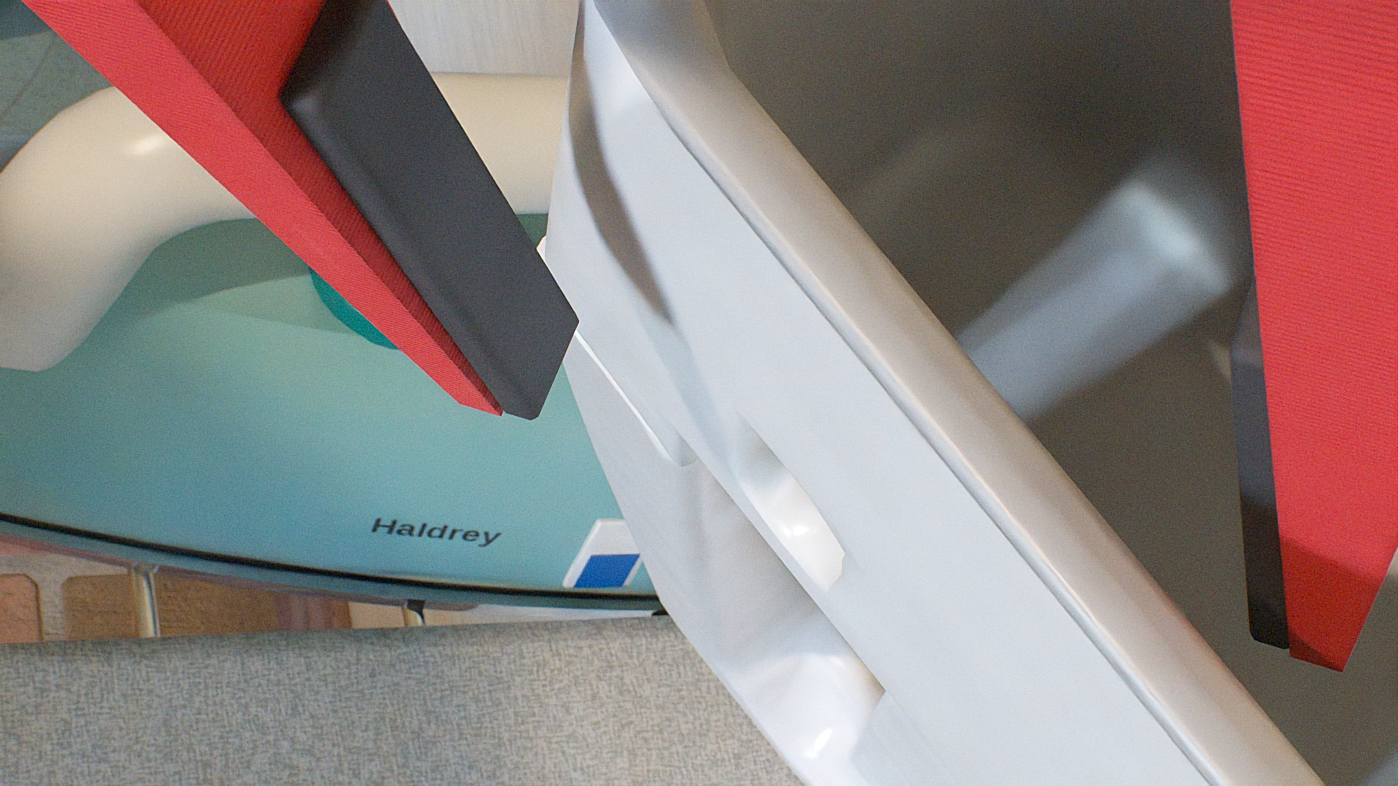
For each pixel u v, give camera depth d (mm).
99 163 526
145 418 586
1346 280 75
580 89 120
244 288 585
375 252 114
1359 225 71
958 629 123
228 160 106
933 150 161
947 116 160
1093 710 108
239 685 601
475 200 117
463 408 599
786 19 128
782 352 115
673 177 109
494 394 128
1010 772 139
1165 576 157
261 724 598
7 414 582
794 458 131
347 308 587
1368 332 78
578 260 151
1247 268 157
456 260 117
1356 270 74
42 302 551
